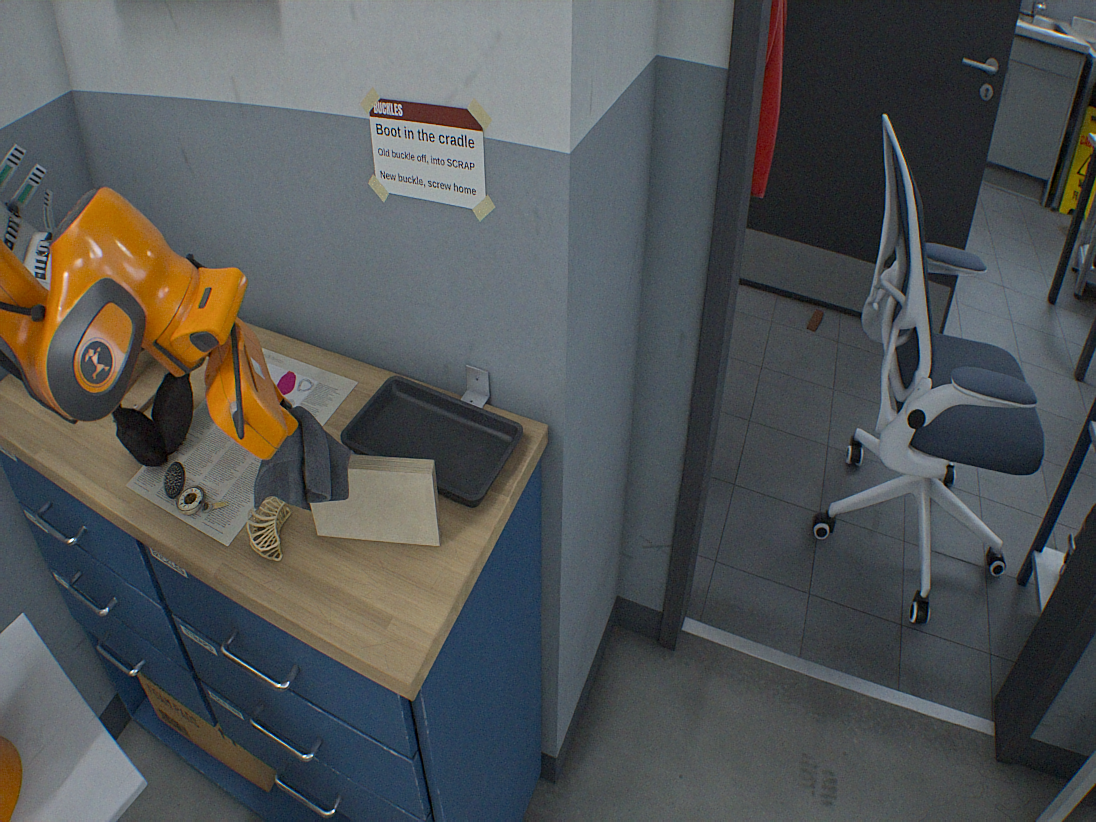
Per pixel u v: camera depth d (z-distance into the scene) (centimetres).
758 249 310.6
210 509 98.0
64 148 126.5
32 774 70.0
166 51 109.9
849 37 252.9
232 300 66.9
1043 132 386.2
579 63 87.9
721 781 167.3
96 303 58.8
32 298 63.7
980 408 182.8
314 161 108.4
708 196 132.0
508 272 103.7
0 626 129.9
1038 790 157.9
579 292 106.8
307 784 118.3
